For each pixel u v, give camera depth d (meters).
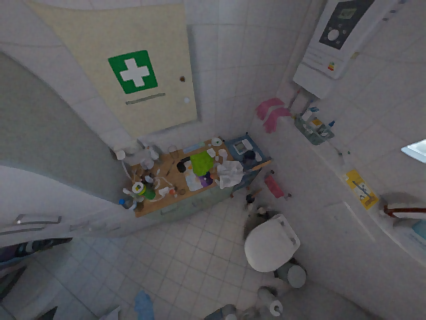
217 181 0.827
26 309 0.877
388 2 0.293
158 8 0.263
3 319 0.865
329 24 0.408
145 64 0.362
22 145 0.243
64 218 0.466
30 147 0.257
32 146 0.262
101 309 0.870
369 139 0.486
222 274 1.124
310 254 0.895
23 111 0.264
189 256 1.211
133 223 0.946
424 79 0.314
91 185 0.453
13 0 0.240
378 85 0.393
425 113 0.326
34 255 1.057
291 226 1.054
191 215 1.460
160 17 0.281
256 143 1.187
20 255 0.863
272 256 0.885
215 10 0.406
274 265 0.849
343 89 0.526
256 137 1.153
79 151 0.440
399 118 0.369
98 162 0.547
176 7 0.276
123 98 0.411
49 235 0.523
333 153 0.644
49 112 0.332
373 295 0.497
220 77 0.665
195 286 1.052
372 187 0.514
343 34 0.384
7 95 0.249
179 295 0.997
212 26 0.452
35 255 1.057
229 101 0.836
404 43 0.322
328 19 0.404
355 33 0.354
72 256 1.077
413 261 0.357
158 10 0.266
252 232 0.997
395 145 0.399
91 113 0.502
